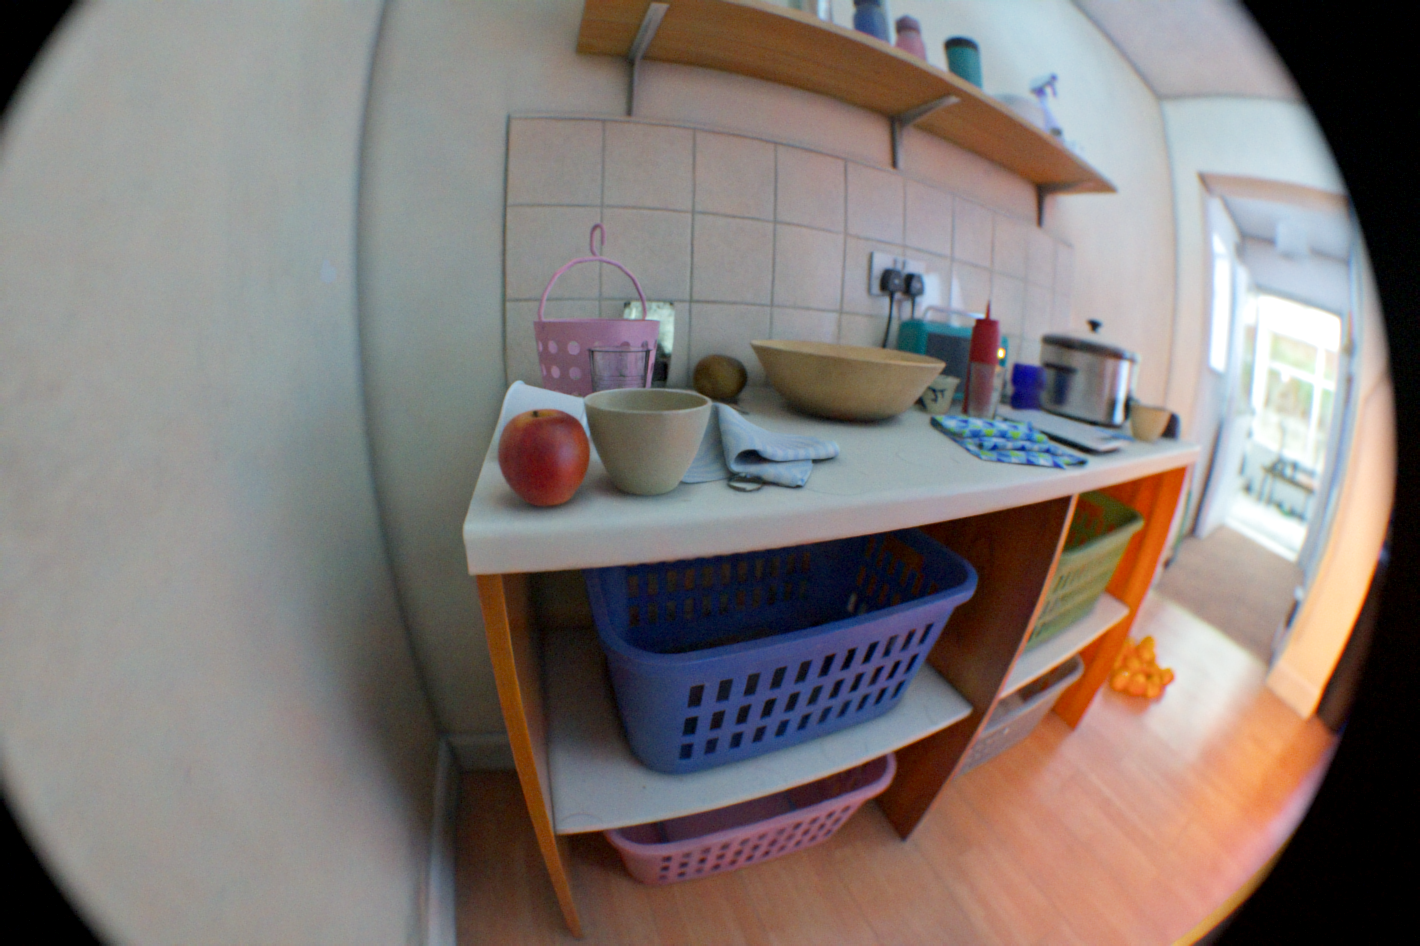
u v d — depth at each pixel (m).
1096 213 0.969
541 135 0.641
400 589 0.815
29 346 0.090
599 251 0.724
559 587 0.892
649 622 0.950
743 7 0.465
